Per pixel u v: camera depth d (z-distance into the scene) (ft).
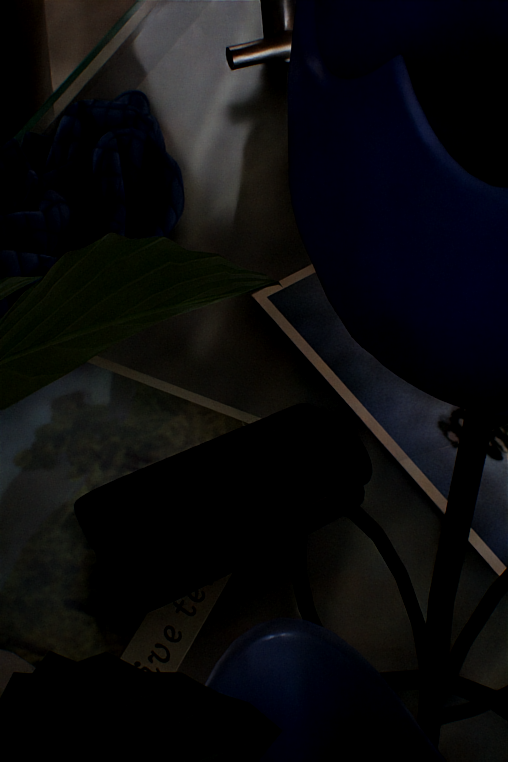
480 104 1.399
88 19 6.436
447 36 1.357
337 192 1.188
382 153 1.134
